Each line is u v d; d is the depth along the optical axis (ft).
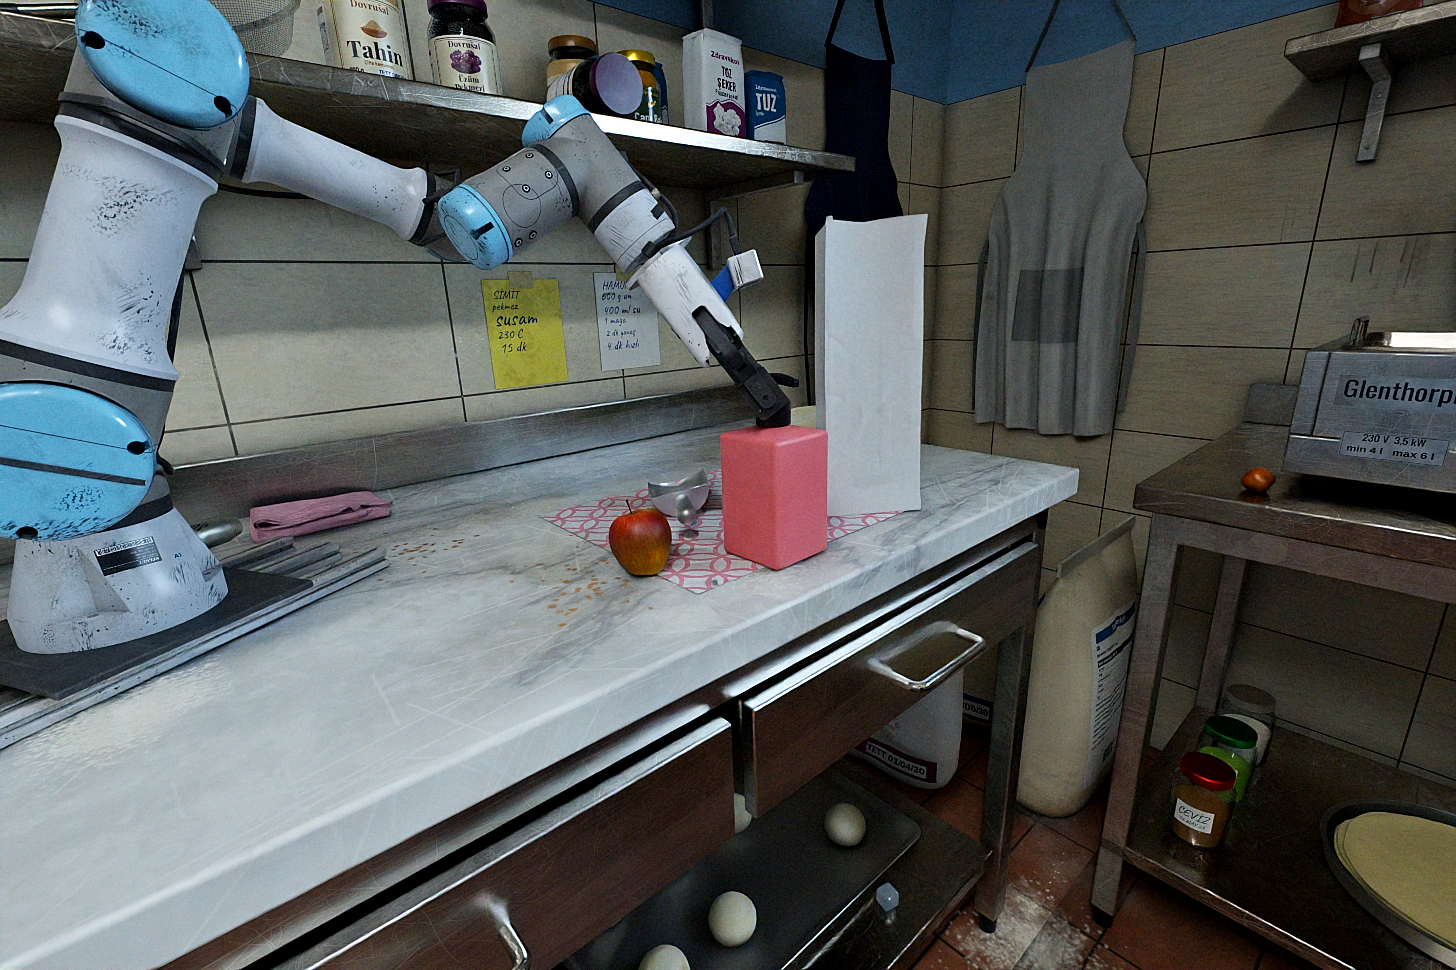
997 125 5.313
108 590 1.559
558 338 3.663
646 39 3.671
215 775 1.237
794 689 1.996
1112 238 4.808
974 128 5.455
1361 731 4.392
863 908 3.383
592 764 1.614
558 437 3.706
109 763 1.281
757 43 4.175
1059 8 4.812
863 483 2.518
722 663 1.711
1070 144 4.920
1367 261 3.900
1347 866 3.436
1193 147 4.401
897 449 2.501
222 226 2.627
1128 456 5.106
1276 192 4.138
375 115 2.283
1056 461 5.533
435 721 1.375
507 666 1.575
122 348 1.257
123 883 1.007
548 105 1.747
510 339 3.484
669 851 1.764
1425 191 3.671
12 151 2.229
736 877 3.579
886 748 5.116
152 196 1.255
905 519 2.492
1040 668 4.474
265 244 2.728
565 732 1.421
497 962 1.459
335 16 2.277
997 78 5.237
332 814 1.136
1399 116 3.684
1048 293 5.151
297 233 2.792
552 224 1.783
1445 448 2.638
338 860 1.151
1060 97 4.905
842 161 3.593
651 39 3.691
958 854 3.687
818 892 3.472
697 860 1.848
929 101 5.431
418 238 1.902
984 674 5.492
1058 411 5.348
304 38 2.683
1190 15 4.267
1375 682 4.284
